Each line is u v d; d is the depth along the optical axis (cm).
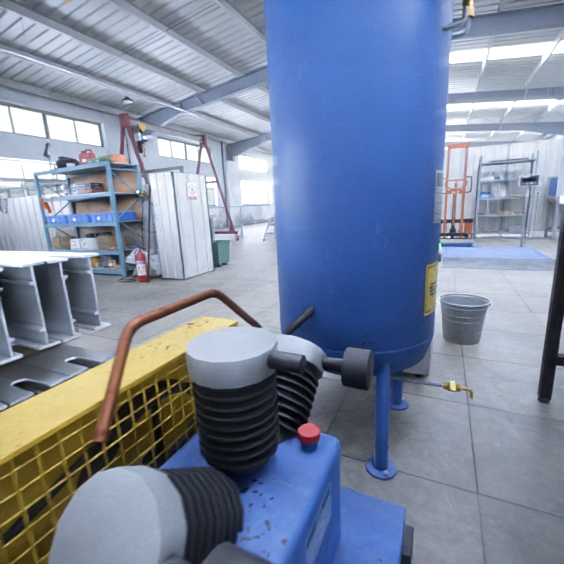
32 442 44.3
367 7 78.8
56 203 611.0
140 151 752.1
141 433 75.5
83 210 566.3
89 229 570.4
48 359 115.7
